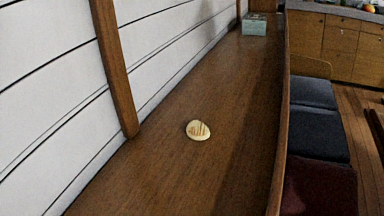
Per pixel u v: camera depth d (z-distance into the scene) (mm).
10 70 206
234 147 409
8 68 203
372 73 2089
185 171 370
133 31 426
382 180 1189
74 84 311
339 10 1917
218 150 406
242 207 300
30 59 232
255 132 439
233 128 456
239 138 428
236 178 347
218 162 381
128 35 414
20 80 224
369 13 1770
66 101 300
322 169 758
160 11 515
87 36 318
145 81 497
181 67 665
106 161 404
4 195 204
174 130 466
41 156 264
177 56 630
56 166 291
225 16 1053
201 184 344
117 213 303
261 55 796
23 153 235
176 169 375
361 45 2003
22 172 233
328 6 1950
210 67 729
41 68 251
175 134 455
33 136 250
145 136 456
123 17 390
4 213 200
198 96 576
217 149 408
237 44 921
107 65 358
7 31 192
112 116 407
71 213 300
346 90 2269
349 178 706
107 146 403
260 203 302
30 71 235
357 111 1910
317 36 2189
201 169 371
